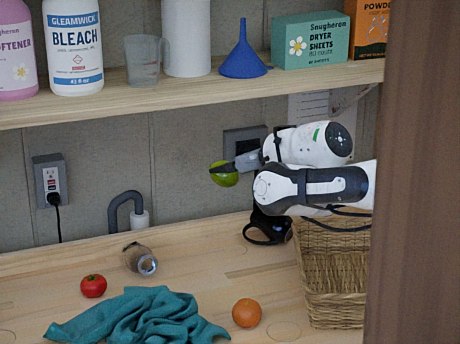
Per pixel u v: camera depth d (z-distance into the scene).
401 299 0.341
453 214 0.296
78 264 1.951
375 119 2.250
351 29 1.952
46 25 1.680
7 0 1.636
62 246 1.931
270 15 2.017
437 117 0.296
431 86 0.297
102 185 2.038
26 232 2.016
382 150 0.337
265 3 1.999
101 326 1.644
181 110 2.033
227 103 2.070
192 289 1.850
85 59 1.704
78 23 1.668
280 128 1.625
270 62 1.956
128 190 2.022
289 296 1.824
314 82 1.822
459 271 0.298
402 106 0.318
